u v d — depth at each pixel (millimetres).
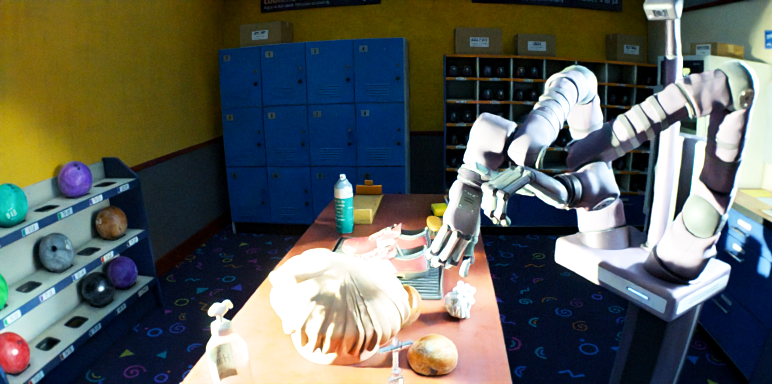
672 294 872
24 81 1847
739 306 1739
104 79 2542
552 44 3570
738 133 680
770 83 1872
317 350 872
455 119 3836
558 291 2942
